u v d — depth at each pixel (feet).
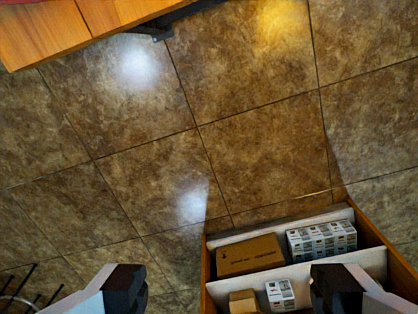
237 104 3.941
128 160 4.437
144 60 3.654
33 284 6.122
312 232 4.504
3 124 4.151
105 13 0.897
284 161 4.402
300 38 3.487
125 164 4.476
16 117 4.089
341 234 4.293
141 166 4.490
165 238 5.308
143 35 3.499
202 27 3.442
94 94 3.896
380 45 3.513
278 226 4.713
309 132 4.142
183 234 5.246
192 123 4.098
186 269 5.759
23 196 4.849
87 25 0.925
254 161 4.410
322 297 0.258
